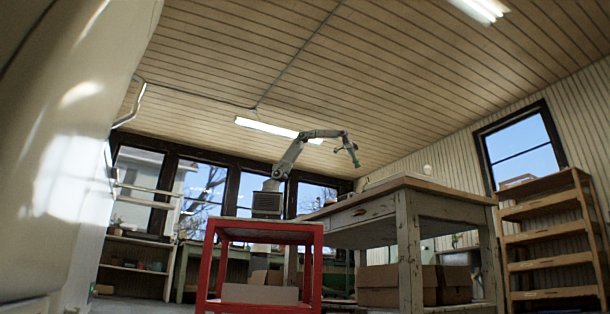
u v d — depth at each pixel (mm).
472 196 1562
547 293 2236
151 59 3128
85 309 1398
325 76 3348
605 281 2171
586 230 2132
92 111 674
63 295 873
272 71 3301
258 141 4872
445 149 4404
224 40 2878
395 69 3168
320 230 1509
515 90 3300
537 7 2204
